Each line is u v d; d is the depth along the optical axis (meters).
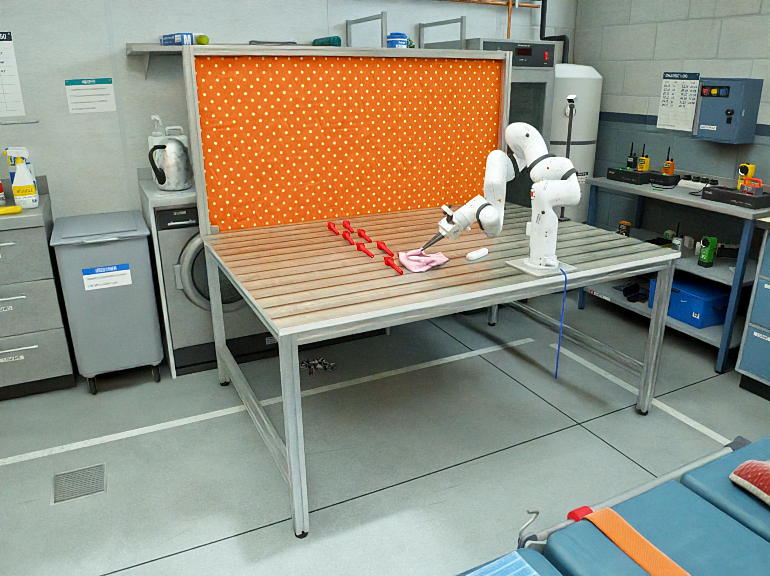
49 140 2.922
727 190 2.895
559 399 2.768
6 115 2.799
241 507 2.067
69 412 2.656
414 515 2.030
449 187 3.221
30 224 2.508
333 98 2.777
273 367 3.092
